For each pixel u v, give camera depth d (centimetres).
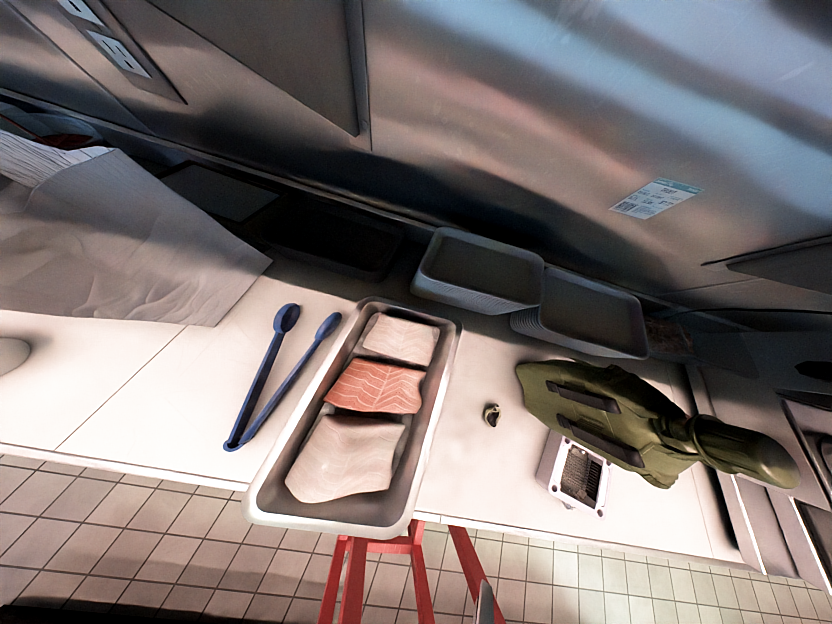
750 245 24.2
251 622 65.2
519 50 13.9
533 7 12.2
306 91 13.9
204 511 73.1
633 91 14.5
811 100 13.0
